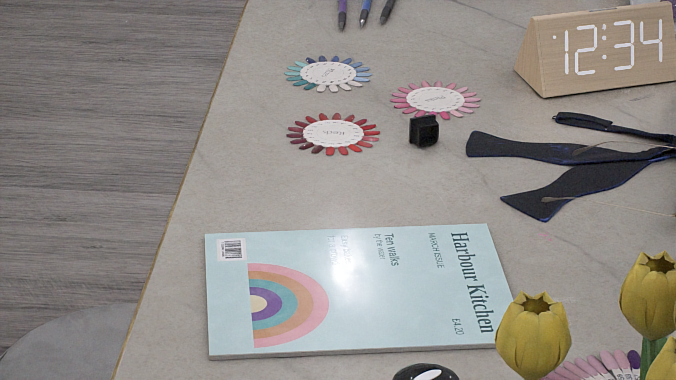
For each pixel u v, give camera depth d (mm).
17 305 2903
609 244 1574
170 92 3708
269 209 1628
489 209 1633
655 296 809
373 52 1980
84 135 3508
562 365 1390
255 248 1549
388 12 2077
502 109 1841
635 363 1387
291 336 1415
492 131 1790
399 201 1646
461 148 1753
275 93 1872
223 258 1531
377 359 1395
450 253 1544
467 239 1568
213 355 1389
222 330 1423
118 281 2979
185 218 1610
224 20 4091
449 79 1912
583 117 1812
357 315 1446
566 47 1869
